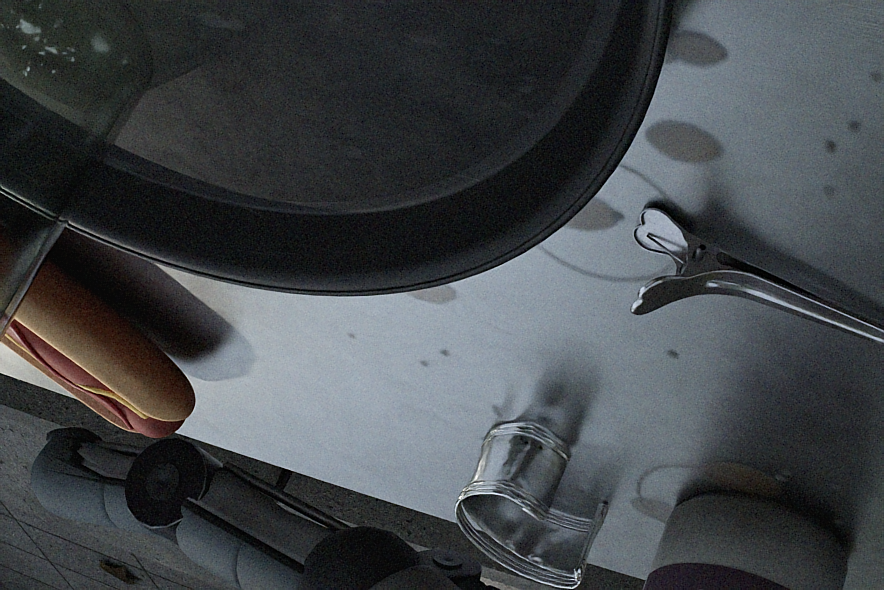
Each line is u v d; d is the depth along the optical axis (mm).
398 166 349
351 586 198
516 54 297
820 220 307
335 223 377
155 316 489
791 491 411
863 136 280
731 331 356
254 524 213
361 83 327
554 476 437
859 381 351
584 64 291
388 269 359
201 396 532
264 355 479
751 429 391
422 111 326
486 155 331
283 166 369
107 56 359
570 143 300
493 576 1387
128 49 353
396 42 309
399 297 410
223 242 393
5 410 1594
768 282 323
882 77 264
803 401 369
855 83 268
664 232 331
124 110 378
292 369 479
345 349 451
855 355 342
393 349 438
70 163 405
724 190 312
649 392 397
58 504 231
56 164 405
